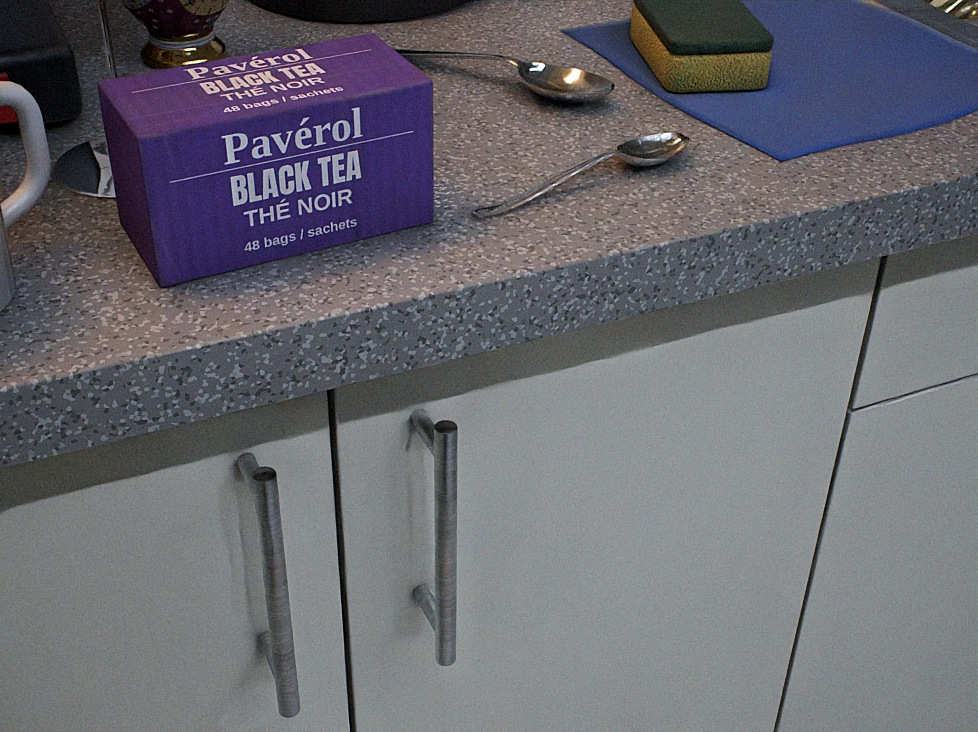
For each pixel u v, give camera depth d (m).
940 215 0.700
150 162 0.551
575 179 0.681
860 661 1.007
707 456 0.794
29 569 0.628
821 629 0.958
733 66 0.764
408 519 0.717
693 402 0.761
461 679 0.814
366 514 0.701
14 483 0.598
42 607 0.645
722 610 0.891
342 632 0.746
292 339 0.569
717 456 0.798
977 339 0.842
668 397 0.750
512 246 0.623
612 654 0.866
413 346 0.599
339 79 0.596
